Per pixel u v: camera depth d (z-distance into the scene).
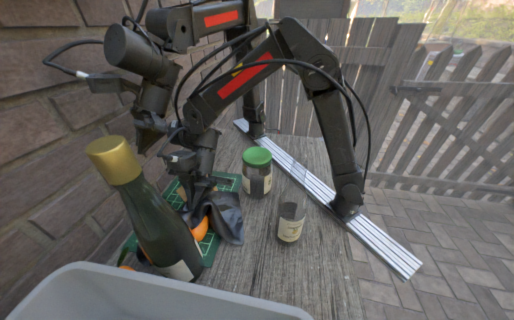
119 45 0.285
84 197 0.380
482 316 1.012
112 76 0.327
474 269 1.198
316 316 0.337
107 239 0.444
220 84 0.345
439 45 3.878
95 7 0.368
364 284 1.112
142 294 0.264
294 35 0.264
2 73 0.260
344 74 1.206
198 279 0.383
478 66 3.411
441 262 1.225
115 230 0.463
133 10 0.447
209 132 0.434
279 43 0.287
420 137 1.346
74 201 0.363
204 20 0.386
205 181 0.428
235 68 0.296
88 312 0.290
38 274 0.325
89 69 0.363
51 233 0.334
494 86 1.079
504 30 6.552
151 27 0.339
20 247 0.298
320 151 0.755
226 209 0.501
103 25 0.385
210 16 0.397
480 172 1.423
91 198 0.394
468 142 1.281
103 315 0.312
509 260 1.247
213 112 0.378
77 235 0.377
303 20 1.082
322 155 0.733
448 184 1.493
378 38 1.070
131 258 0.415
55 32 0.316
